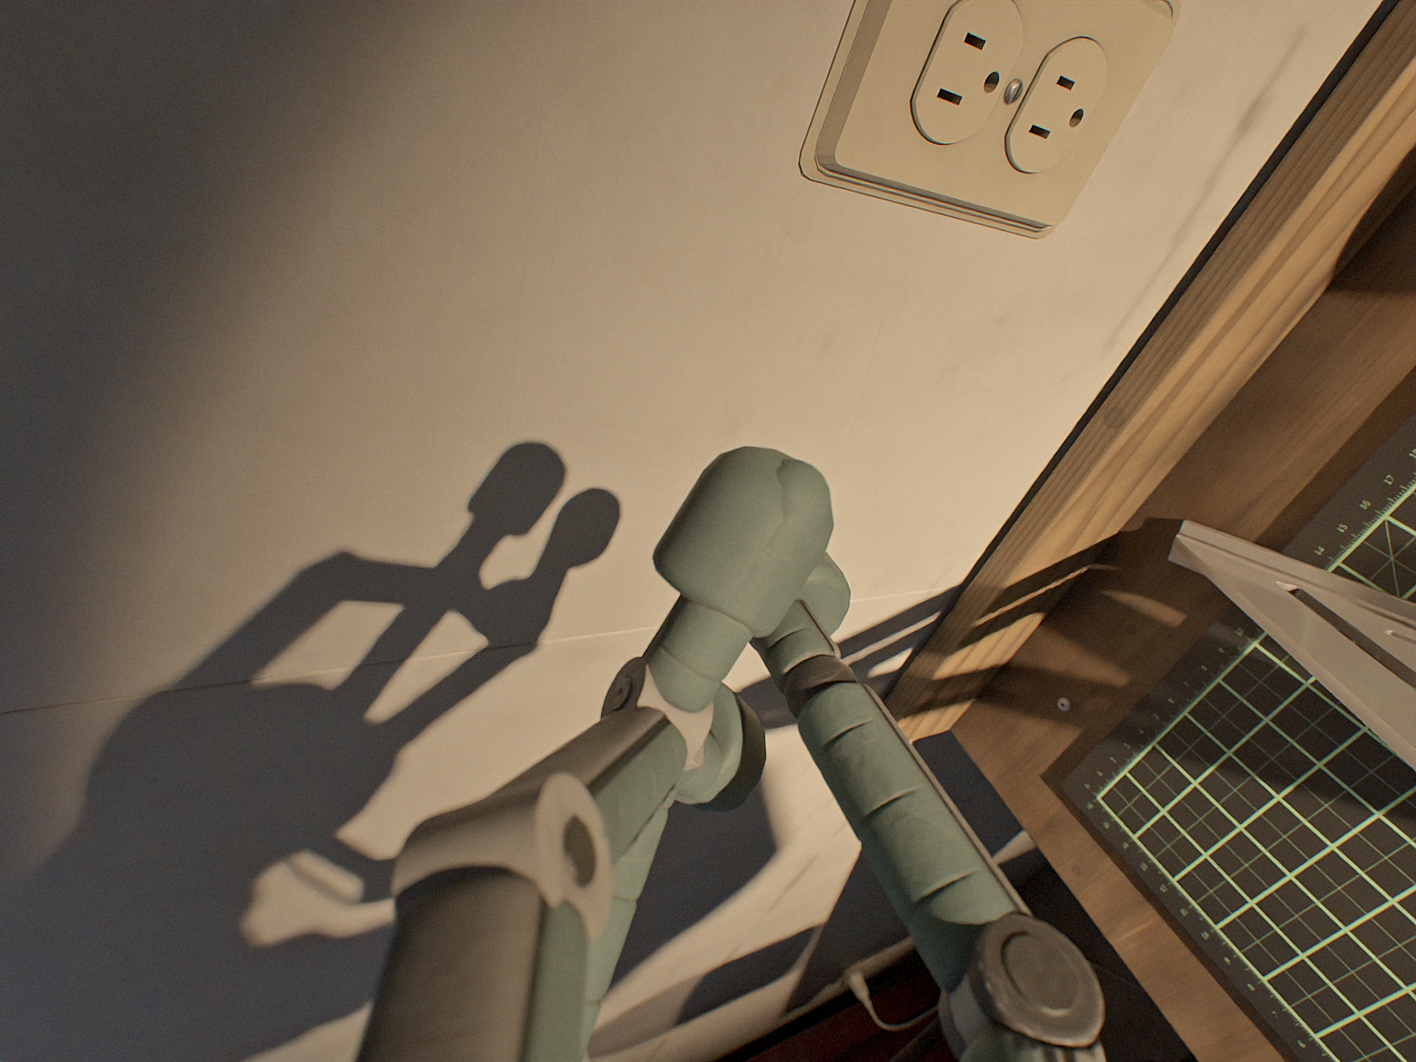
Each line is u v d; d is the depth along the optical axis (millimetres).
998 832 986
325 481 196
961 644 408
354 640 240
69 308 145
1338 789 315
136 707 220
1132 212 260
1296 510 325
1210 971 367
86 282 144
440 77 146
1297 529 325
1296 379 322
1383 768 301
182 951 323
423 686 270
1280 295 298
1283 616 276
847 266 222
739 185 189
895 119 188
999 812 896
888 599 383
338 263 161
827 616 141
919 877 92
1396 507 293
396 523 215
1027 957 82
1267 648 335
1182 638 370
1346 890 314
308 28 132
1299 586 316
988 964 81
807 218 204
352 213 155
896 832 97
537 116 158
